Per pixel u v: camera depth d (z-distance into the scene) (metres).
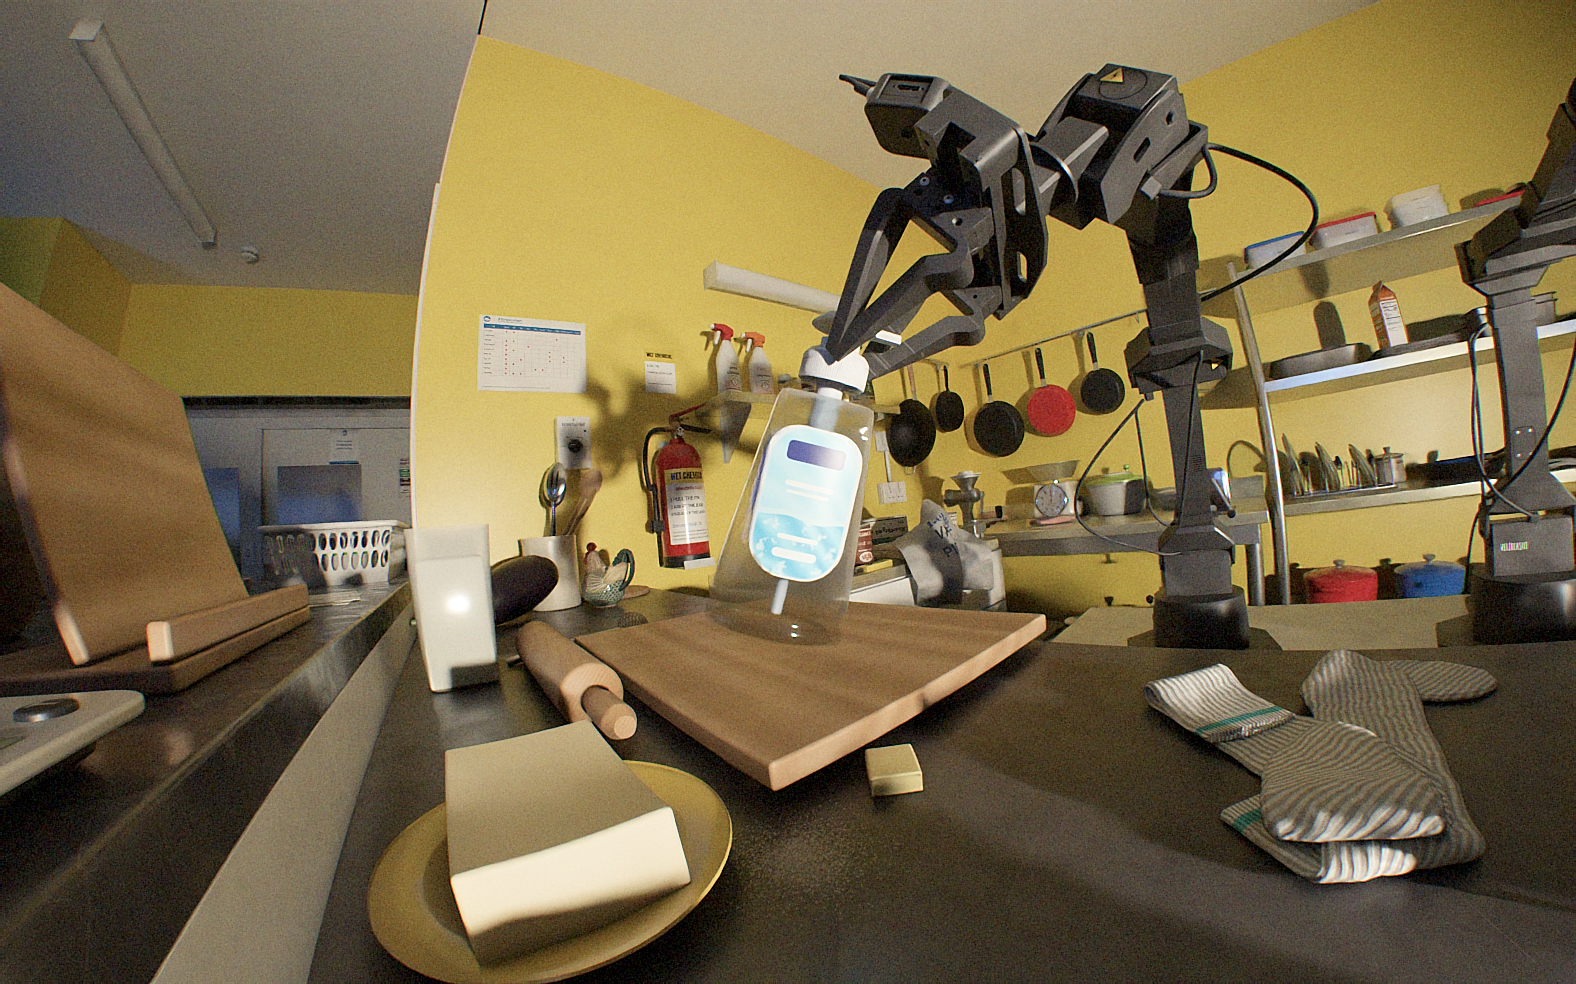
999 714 0.309
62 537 0.094
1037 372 2.171
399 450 2.848
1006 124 0.147
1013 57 1.456
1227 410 1.533
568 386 1.236
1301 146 1.173
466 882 0.108
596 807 0.160
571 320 1.259
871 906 0.151
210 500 0.253
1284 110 1.186
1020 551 1.758
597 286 1.319
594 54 1.295
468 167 1.079
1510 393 0.234
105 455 0.136
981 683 0.372
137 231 1.103
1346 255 0.894
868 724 0.275
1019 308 2.219
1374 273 0.976
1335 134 1.065
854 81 0.257
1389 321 0.887
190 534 0.209
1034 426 2.100
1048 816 0.187
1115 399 1.805
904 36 1.378
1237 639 0.470
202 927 0.052
